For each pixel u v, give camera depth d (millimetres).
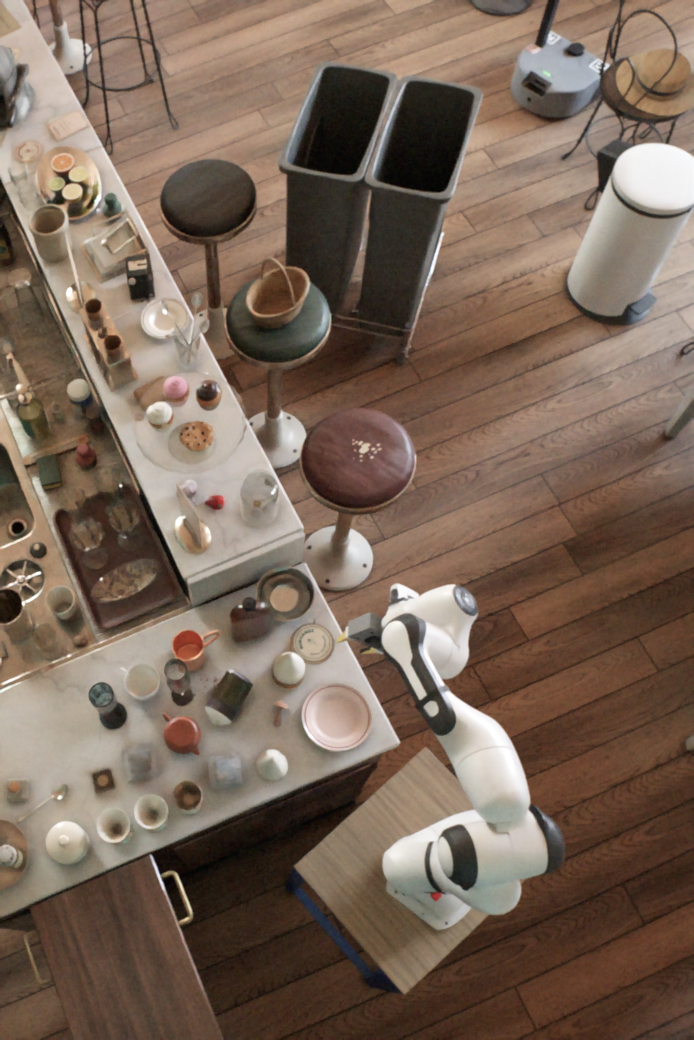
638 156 3134
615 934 2795
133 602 2517
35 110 2870
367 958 2856
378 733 2196
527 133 3989
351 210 3048
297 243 3251
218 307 3594
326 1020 2805
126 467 2681
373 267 3227
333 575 3304
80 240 2654
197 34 4447
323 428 2690
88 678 2330
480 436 3471
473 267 3756
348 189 2946
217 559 2237
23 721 2309
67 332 2884
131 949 2083
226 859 2893
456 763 1650
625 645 3119
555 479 3372
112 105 4329
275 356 2819
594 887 2852
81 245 2641
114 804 2206
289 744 2211
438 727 1663
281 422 3429
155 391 2398
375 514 3403
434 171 3309
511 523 3329
